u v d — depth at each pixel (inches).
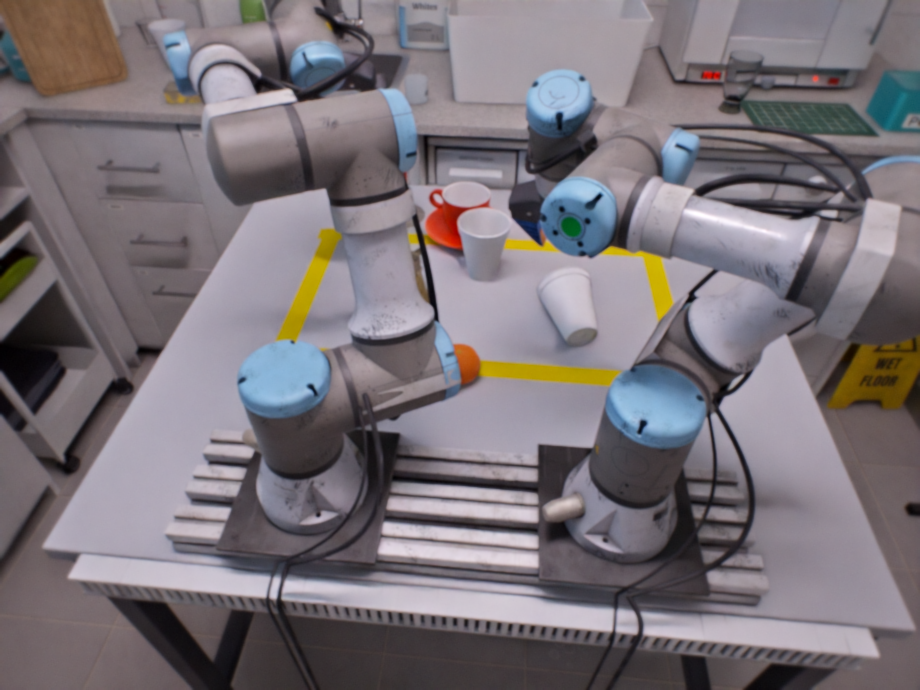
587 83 22.01
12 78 63.00
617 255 45.31
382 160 21.05
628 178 18.79
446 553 26.64
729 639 25.72
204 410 34.44
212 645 56.56
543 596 26.95
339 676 54.70
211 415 34.19
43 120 59.16
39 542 63.87
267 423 22.76
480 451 30.56
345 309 40.78
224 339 38.64
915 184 17.54
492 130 55.24
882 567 27.91
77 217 67.03
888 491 68.75
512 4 63.03
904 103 52.99
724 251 17.63
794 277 16.66
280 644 56.65
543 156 23.99
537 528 28.11
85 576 27.57
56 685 54.04
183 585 27.30
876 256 15.24
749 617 26.40
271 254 45.23
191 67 24.01
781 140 53.46
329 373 23.48
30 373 70.03
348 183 21.11
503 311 40.70
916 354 72.19
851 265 15.52
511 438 33.12
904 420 76.15
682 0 60.93
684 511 27.90
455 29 53.83
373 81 33.35
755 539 27.17
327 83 21.92
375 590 27.18
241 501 28.18
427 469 29.77
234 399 35.04
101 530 29.08
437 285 42.67
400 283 23.18
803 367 74.29
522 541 27.06
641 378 22.84
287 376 22.84
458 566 26.73
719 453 32.46
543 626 26.64
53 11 56.04
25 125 58.77
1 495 58.90
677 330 24.68
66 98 59.35
